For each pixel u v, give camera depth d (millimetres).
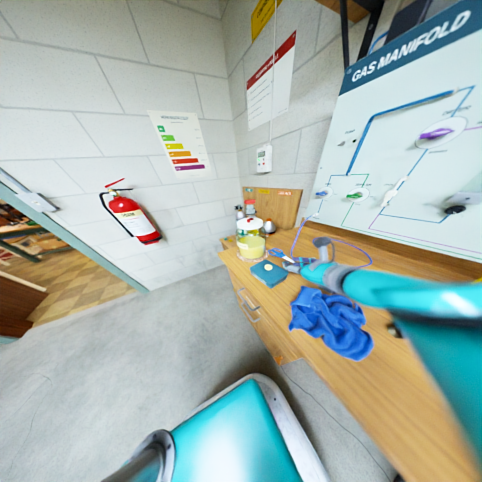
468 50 194
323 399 626
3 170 560
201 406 517
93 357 866
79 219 772
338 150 374
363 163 344
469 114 213
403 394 183
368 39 309
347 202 415
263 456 226
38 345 966
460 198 239
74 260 2081
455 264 348
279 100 538
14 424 642
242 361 779
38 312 1234
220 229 1294
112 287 1448
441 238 294
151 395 688
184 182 908
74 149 617
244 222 417
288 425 458
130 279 1149
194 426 260
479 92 201
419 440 152
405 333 98
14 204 623
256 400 282
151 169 787
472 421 52
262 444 236
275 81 518
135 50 541
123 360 837
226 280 1387
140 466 196
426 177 274
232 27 562
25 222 2024
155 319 1066
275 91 535
